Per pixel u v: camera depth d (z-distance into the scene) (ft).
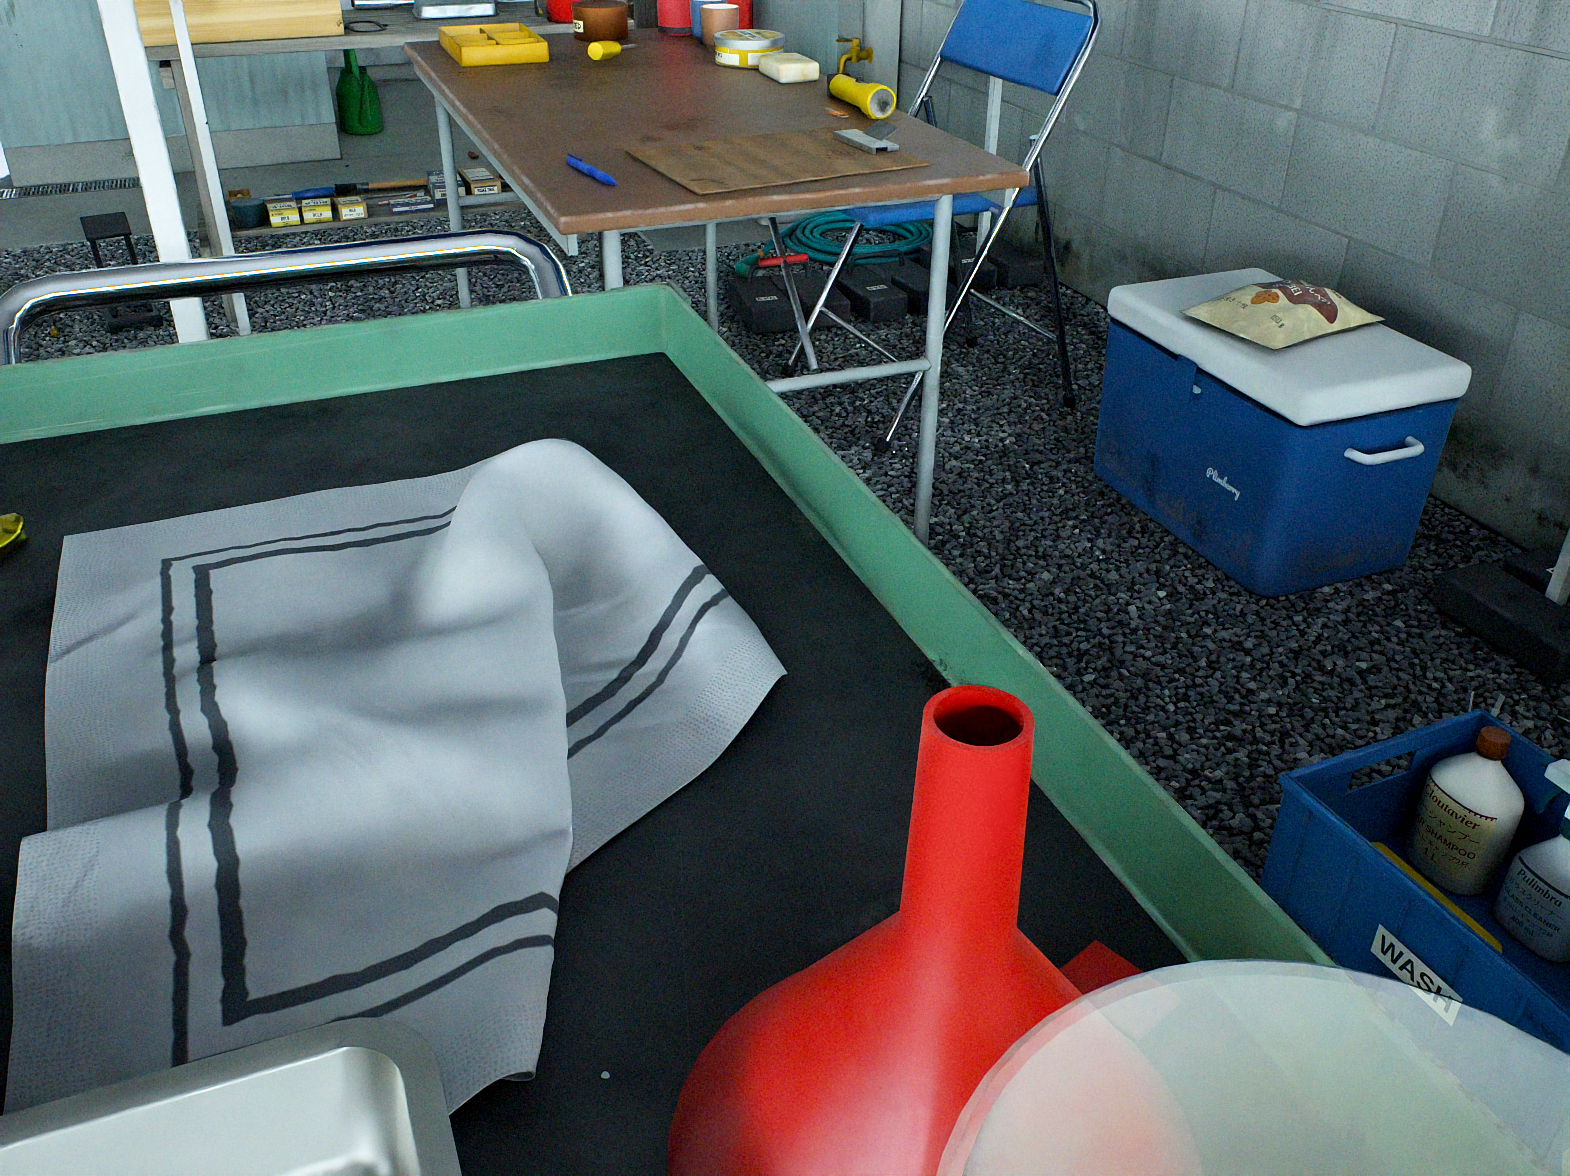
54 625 1.731
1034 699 1.472
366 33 9.634
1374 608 6.885
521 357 2.495
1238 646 6.538
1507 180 7.042
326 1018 1.181
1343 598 6.938
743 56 7.144
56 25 13.012
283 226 10.188
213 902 1.275
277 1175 1.030
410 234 12.283
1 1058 1.155
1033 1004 0.946
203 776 1.464
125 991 1.201
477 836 1.370
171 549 1.902
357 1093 1.030
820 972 1.045
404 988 1.202
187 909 1.263
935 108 12.655
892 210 7.753
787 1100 0.984
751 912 1.316
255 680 1.543
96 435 2.242
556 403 2.373
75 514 2.004
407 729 1.428
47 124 13.377
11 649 1.694
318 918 1.285
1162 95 9.534
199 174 9.634
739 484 2.109
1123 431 7.729
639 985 1.235
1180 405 7.174
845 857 1.384
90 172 13.721
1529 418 7.199
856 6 13.792
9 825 1.411
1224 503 6.997
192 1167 1.000
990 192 5.569
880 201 5.198
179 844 1.304
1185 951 1.275
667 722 1.560
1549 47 6.668
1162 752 5.853
